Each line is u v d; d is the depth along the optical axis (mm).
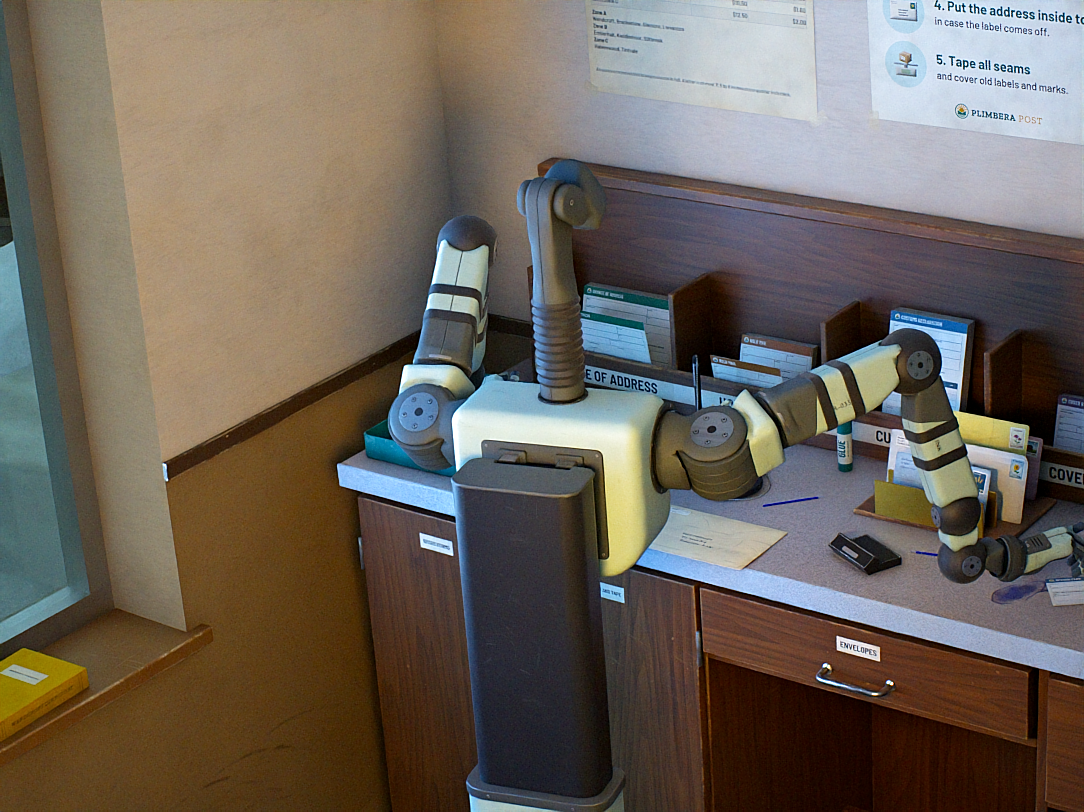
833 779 4290
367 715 4675
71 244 4108
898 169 3983
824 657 3701
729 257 4246
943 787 4312
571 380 3344
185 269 4112
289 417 4372
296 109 4263
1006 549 3428
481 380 3766
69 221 4092
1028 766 4177
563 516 3212
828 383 3321
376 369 4528
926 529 3774
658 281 4364
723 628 3813
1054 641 3409
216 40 4085
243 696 4389
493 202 4568
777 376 4111
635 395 3359
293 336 4348
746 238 4210
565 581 3245
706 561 3743
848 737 4307
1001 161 3854
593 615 3287
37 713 3997
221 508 4270
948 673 3560
